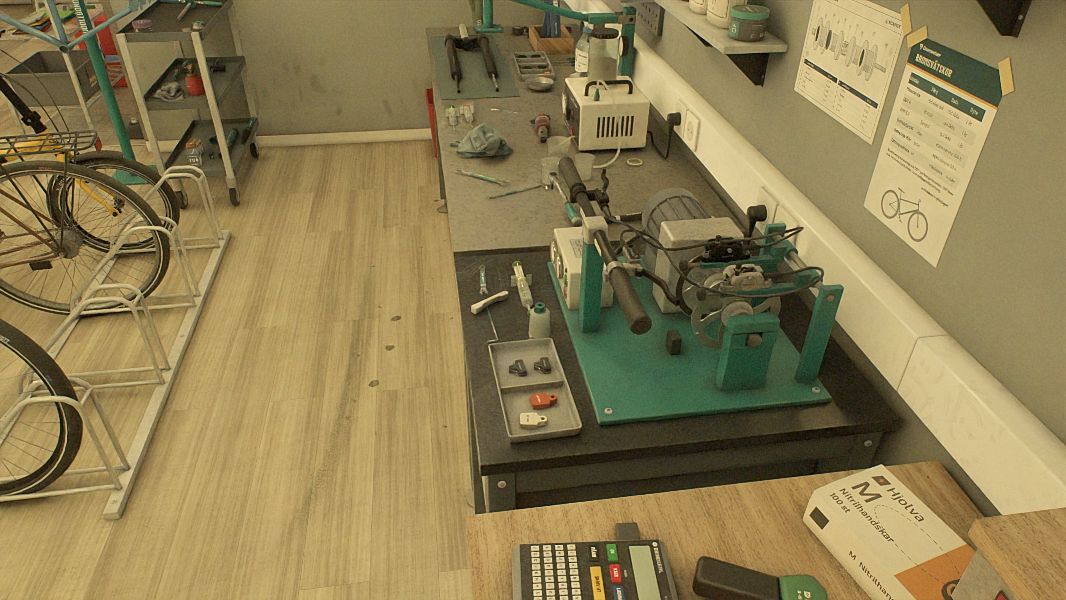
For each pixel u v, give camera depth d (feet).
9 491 6.942
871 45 3.998
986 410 3.128
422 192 12.757
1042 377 3.042
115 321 9.504
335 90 13.978
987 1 2.957
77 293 9.247
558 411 3.907
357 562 6.517
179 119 13.839
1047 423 3.036
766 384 4.068
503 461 3.623
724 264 4.108
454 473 7.394
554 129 7.360
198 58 10.626
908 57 3.707
